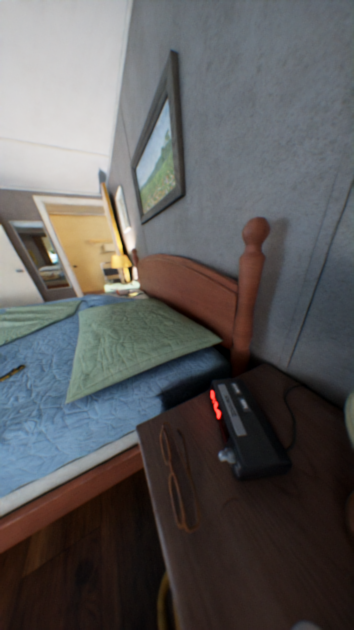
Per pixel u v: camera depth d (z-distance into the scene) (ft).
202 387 1.681
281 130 0.976
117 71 2.580
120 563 1.429
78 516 1.702
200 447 0.926
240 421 0.897
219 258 1.821
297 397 1.192
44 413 1.209
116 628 1.181
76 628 1.188
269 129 1.029
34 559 1.473
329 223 0.902
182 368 1.604
